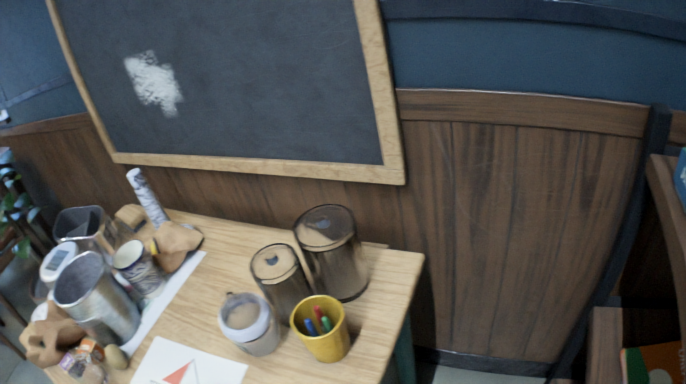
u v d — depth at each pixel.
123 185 1.037
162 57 0.638
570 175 0.494
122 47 0.659
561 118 0.446
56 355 0.551
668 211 0.293
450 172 0.580
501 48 0.431
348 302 0.623
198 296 0.693
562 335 0.724
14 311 1.186
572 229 0.549
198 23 0.561
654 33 0.312
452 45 0.456
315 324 0.562
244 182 0.788
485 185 0.569
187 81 0.653
